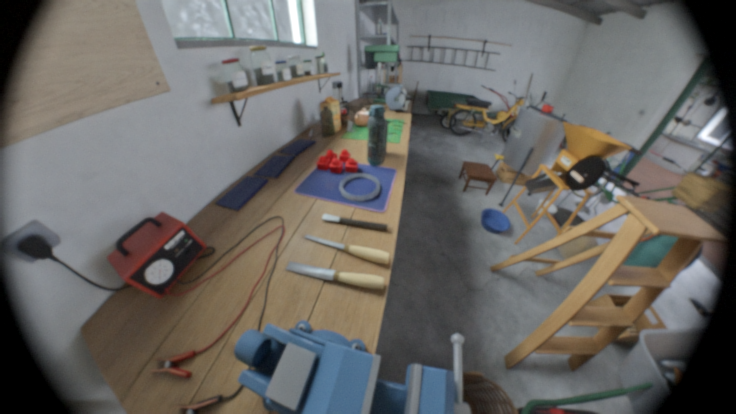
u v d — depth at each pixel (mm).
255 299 333
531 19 2577
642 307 373
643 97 1447
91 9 166
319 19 1052
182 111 444
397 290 1123
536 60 3020
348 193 597
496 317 906
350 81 1894
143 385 168
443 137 3291
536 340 581
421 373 144
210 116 545
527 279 1071
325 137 1061
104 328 218
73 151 209
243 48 597
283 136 993
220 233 478
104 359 176
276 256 420
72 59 168
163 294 300
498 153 2767
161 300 298
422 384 137
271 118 867
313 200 600
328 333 281
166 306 290
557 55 2781
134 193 347
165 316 273
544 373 608
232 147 670
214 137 579
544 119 1185
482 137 3137
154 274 283
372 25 2335
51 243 166
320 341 222
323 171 740
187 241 365
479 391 551
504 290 1037
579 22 2227
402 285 1150
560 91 3185
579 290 475
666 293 683
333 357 173
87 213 243
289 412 140
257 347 207
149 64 312
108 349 192
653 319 600
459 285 1113
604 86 2081
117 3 201
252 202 594
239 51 584
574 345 538
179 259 344
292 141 1034
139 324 246
